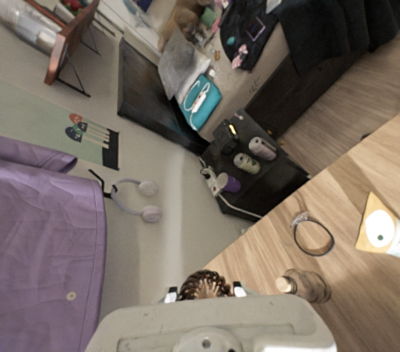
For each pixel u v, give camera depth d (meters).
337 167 0.341
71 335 0.296
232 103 1.260
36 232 0.357
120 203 0.583
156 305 0.207
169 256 0.606
